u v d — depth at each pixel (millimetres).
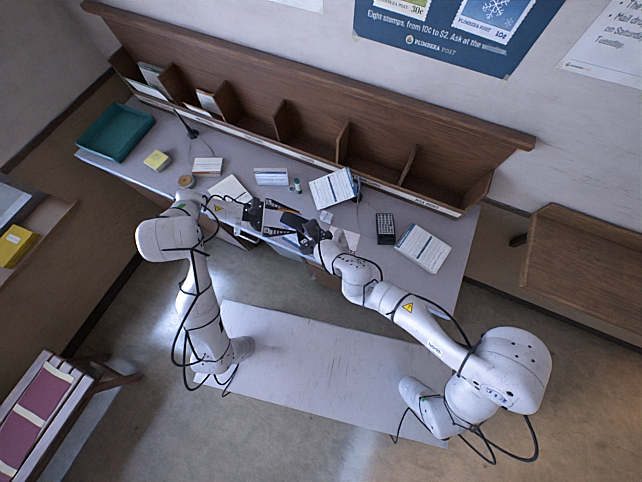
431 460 1510
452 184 1001
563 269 861
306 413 1598
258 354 956
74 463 1504
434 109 731
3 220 1261
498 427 1569
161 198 1365
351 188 1008
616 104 557
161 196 1315
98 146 1161
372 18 609
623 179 701
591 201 810
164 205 1566
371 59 702
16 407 1224
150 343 1746
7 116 1014
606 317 804
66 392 1249
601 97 557
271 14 705
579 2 448
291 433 1560
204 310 552
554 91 586
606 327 1588
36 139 1119
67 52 1105
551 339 1752
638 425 1568
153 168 1100
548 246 891
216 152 1150
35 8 969
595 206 820
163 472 1490
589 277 850
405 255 969
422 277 942
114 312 1821
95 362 1561
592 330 1711
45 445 1171
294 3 653
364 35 652
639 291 833
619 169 681
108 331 1774
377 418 882
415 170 1020
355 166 1085
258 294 1867
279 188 1081
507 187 908
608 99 555
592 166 706
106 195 1512
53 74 1092
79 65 1161
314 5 637
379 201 1058
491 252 1364
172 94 1101
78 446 1534
